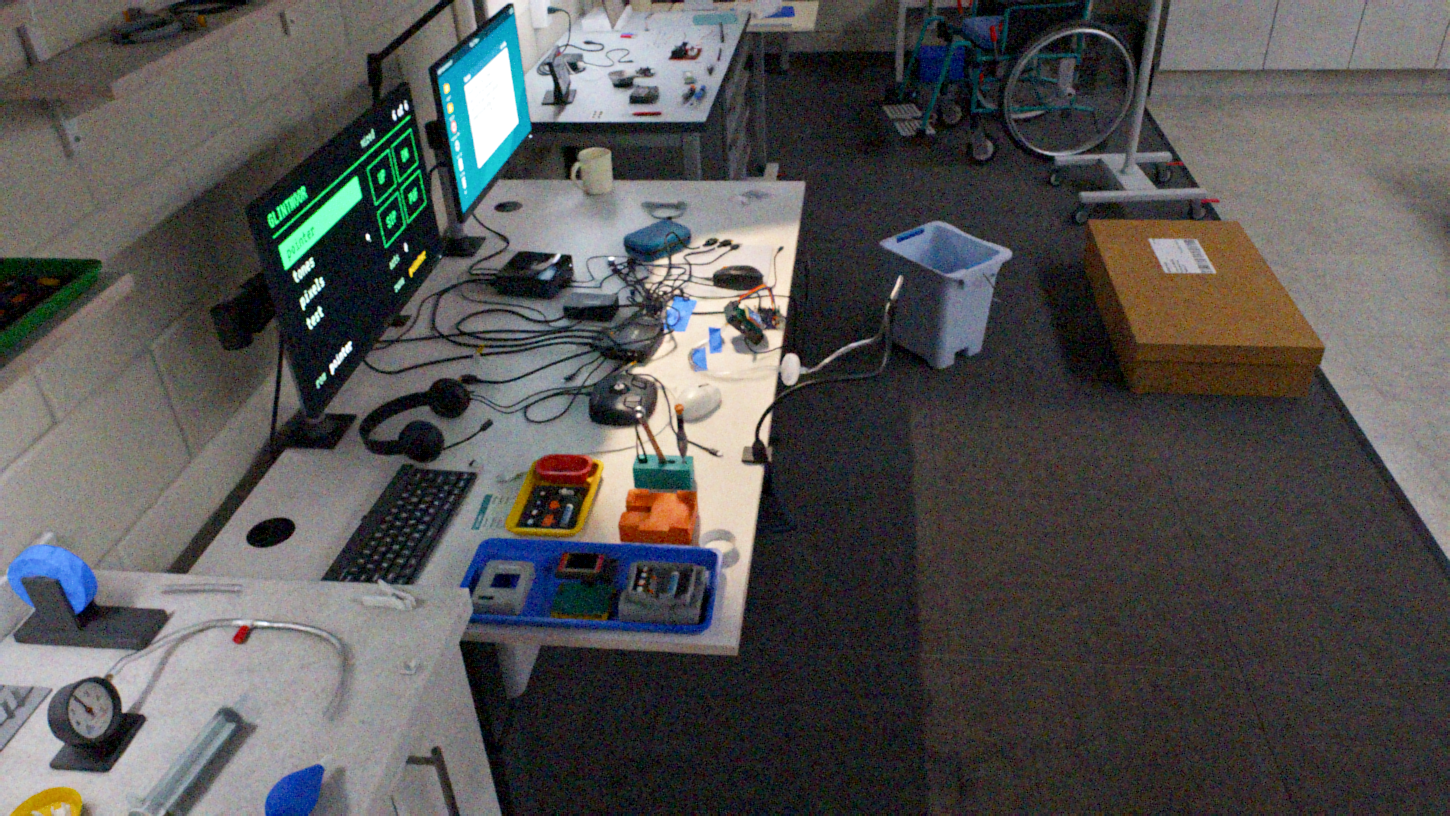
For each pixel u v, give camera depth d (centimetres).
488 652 154.9
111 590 132.4
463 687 138.0
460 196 204.4
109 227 143.8
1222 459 288.8
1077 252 399.0
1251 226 412.7
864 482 285.9
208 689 118.1
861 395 321.9
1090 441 297.9
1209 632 236.0
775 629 241.6
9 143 126.4
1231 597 244.9
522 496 161.8
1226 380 312.1
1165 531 264.9
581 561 149.0
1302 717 215.7
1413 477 279.3
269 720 114.1
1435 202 425.4
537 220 255.3
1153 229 372.2
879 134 515.8
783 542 266.6
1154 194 410.8
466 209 207.6
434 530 157.1
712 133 347.4
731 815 201.4
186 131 159.4
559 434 178.9
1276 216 419.6
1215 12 518.3
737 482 166.0
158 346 154.4
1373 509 269.1
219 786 107.2
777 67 612.8
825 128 525.9
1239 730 213.6
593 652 237.6
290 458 175.8
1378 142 483.0
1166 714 217.6
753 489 164.4
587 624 138.3
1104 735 213.7
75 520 138.9
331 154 154.2
